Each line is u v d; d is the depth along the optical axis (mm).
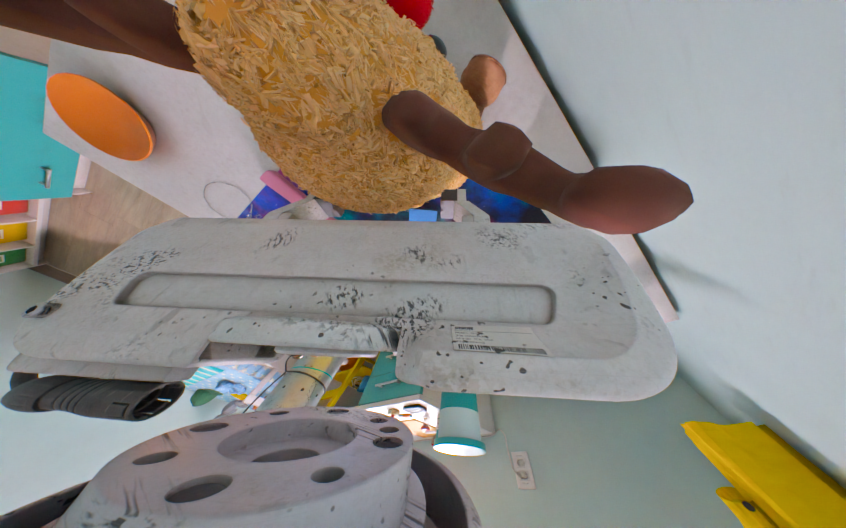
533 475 800
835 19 61
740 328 220
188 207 270
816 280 120
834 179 85
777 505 295
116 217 1230
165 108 203
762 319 182
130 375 60
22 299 1403
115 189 1115
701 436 376
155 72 186
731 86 89
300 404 469
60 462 1166
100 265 73
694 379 612
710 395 596
